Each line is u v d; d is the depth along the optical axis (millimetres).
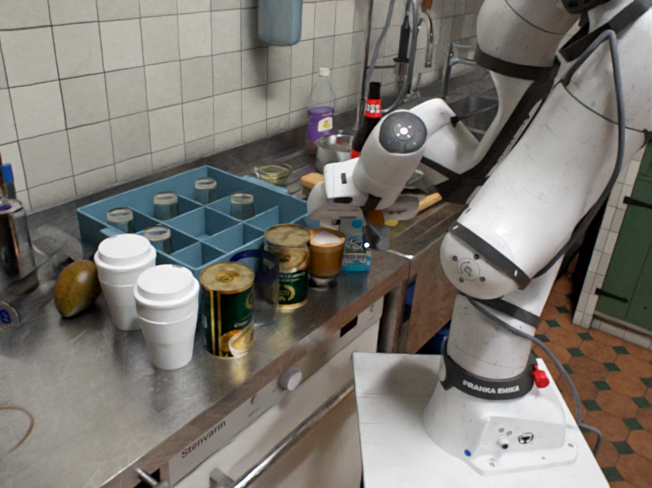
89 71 1203
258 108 1638
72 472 707
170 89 1379
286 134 1735
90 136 1252
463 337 799
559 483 823
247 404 972
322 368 1154
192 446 886
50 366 870
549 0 699
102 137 1276
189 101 1436
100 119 1258
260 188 1257
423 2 2159
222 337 885
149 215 1253
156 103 1360
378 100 1383
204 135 1510
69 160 1231
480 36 781
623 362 2390
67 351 901
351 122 1990
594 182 640
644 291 2382
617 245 2386
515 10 725
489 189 691
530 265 668
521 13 722
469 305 794
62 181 1233
